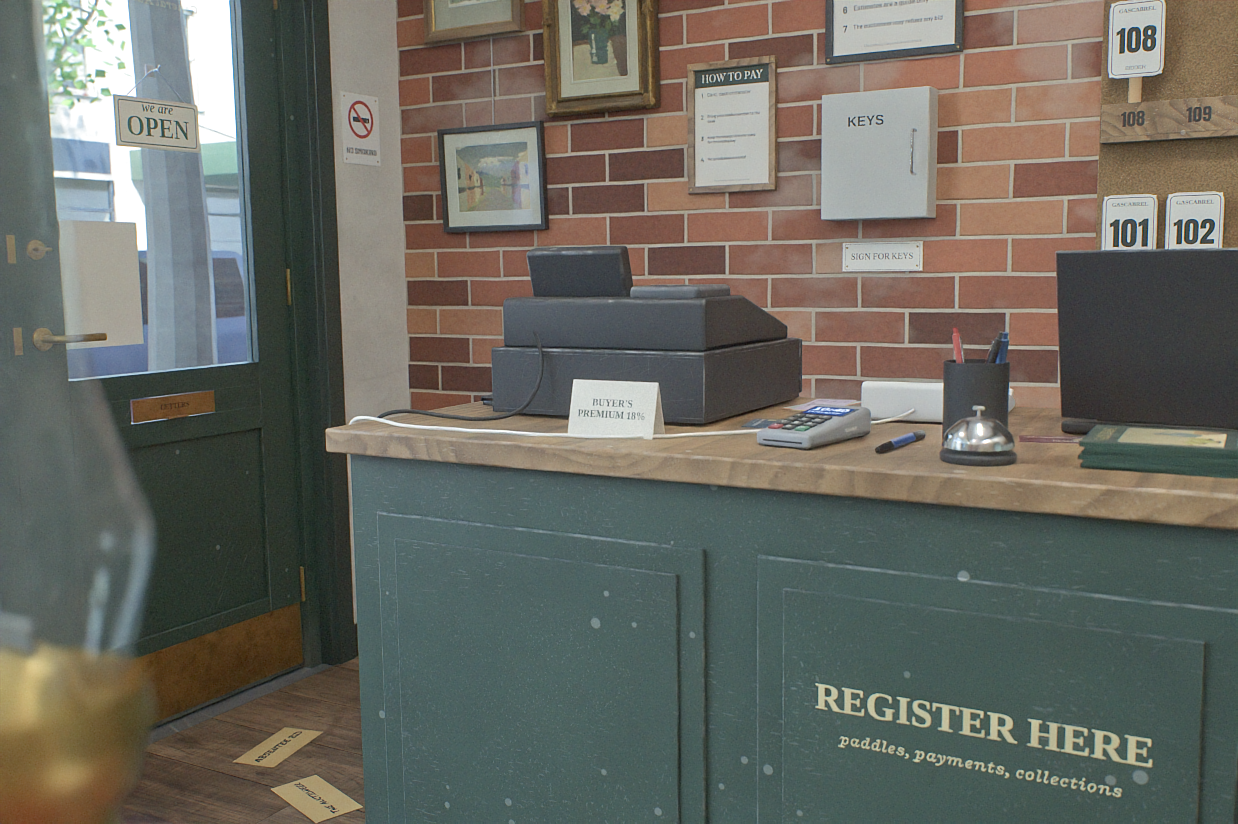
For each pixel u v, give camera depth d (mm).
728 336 1736
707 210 3152
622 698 1540
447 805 1708
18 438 2578
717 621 1470
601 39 3216
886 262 2928
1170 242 2568
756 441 1531
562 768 1600
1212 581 1191
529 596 1595
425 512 1679
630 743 1542
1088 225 2696
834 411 1545
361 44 3457
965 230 2831
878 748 1375
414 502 1687
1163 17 2524
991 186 2790
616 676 1541
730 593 1457
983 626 1299
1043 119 2717
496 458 1571
